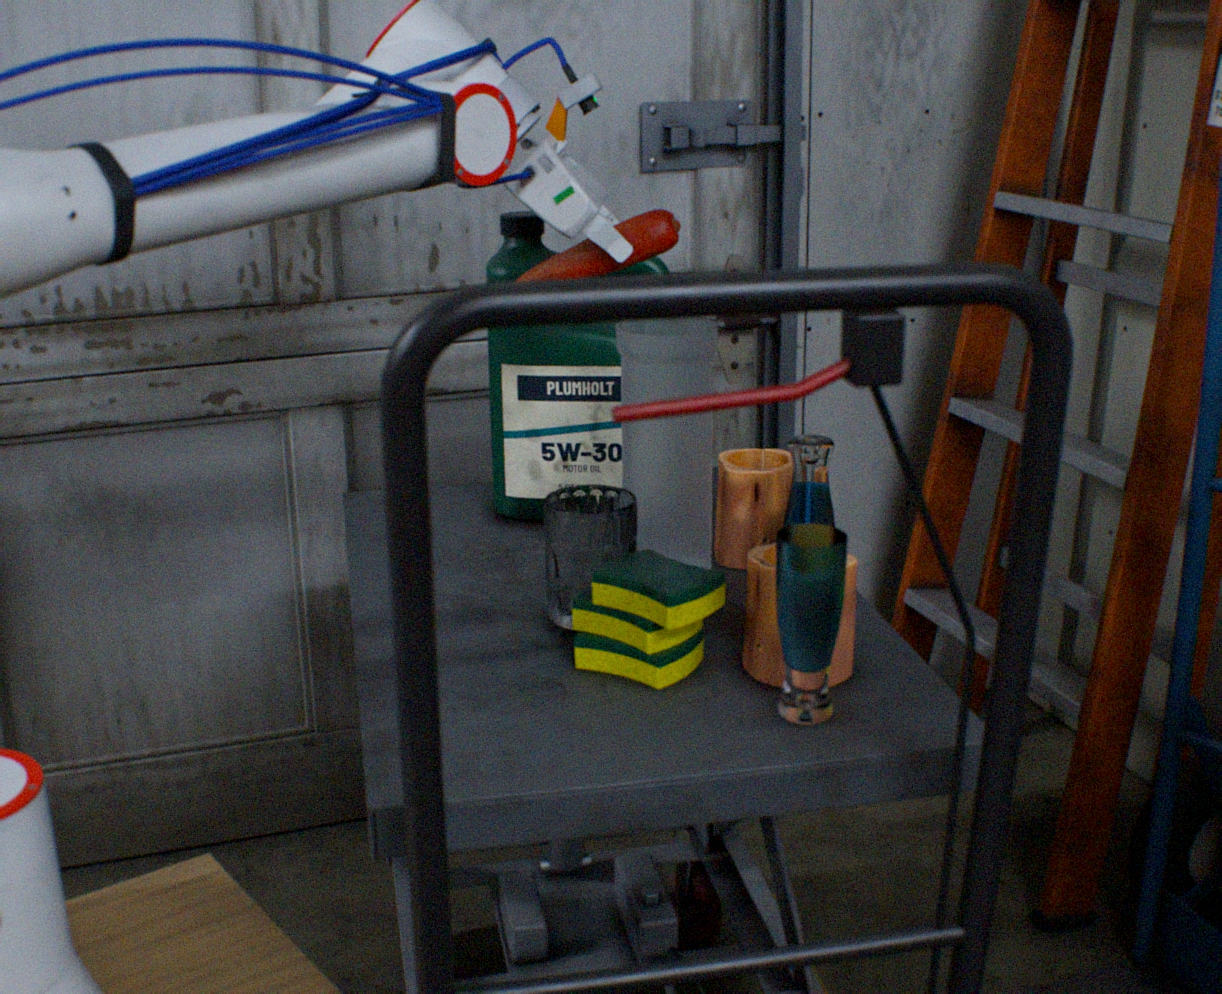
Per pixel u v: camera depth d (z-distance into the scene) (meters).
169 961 1.117
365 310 1.904
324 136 1.000
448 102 1.089
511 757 1.039
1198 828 1.741
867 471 2.273
